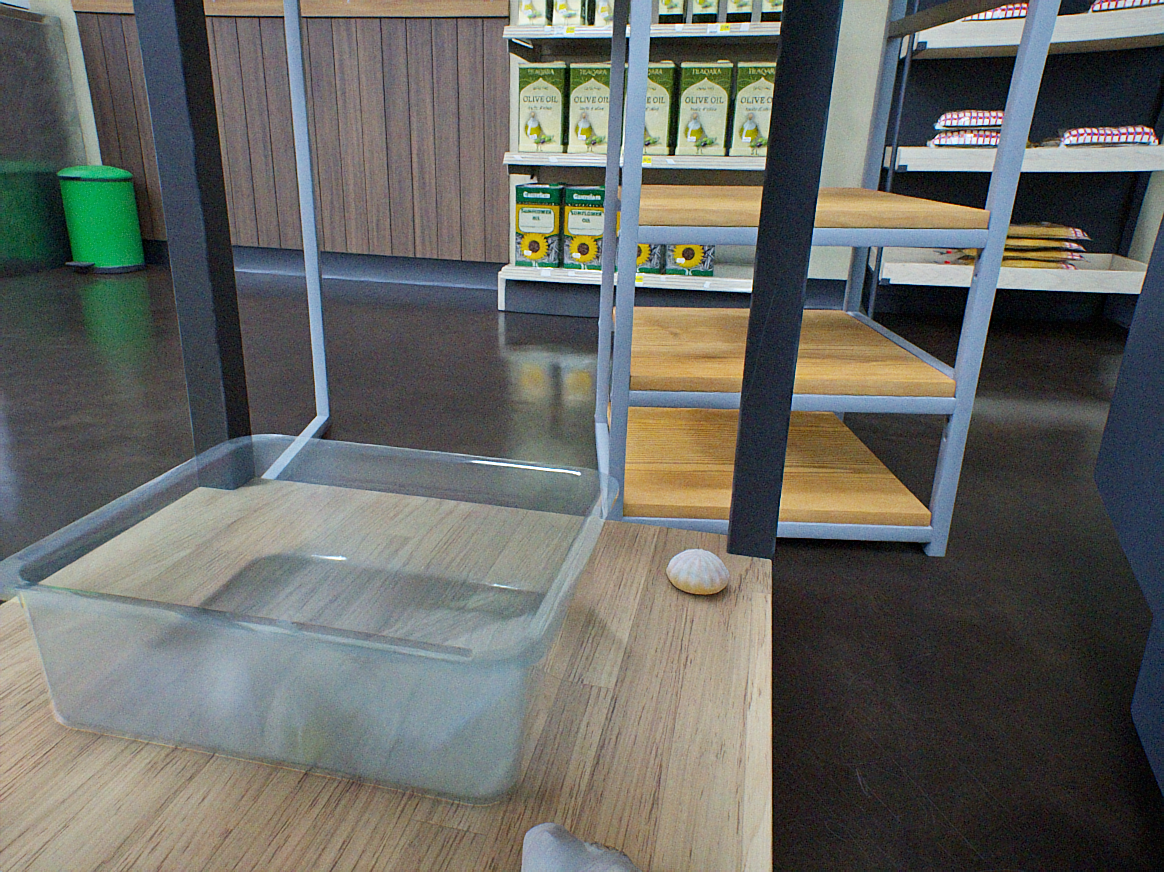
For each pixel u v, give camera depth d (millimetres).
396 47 3053
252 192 3359
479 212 3161
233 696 544
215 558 714
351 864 423
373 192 3238
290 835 440
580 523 788
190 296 790
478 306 2913
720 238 1087
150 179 3451
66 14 3331
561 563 714
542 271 2731
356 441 1620
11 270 3208
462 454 1564
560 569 704
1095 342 2529
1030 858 726
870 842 731
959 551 1241
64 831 444
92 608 640
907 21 1366
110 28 3295
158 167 758
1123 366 990
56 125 3349
